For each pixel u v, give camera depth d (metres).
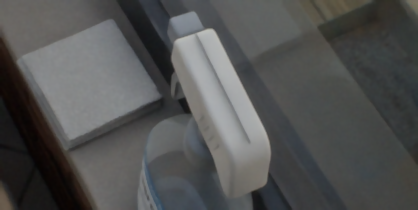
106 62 0.616
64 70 0.606
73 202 0.911
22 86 0.866
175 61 0.365
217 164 0.359
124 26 0.653
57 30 0.641
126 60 0.620
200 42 0.355
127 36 0.649
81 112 0.591
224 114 0.343
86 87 0.602
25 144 1.199
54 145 0.838
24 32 0.635
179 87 0.403
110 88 0.605
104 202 0.575
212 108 0.343
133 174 0.589
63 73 0.605
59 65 0.608
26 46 0.629
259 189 0.541
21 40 0.631
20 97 0.943
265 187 0.543
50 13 0.648
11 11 0.642
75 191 0.842
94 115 0.591
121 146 0.599
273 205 0.537
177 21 0.363
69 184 0.882
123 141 0.601
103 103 0.597
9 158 1.201
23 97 0.925
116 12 0.659
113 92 0.604
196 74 0.349
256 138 0.341
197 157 0.379
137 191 0.583
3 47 0.885
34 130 0.983
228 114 0.343
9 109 1.186
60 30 0.641
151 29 0.604
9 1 0.647
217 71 0.352
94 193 0.577
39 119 0.851
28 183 1.186
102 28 0.631
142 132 0.608
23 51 0.626
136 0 0.607
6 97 1.130
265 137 0.343
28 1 0.650
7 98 1.132
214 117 0.342
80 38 0.623
